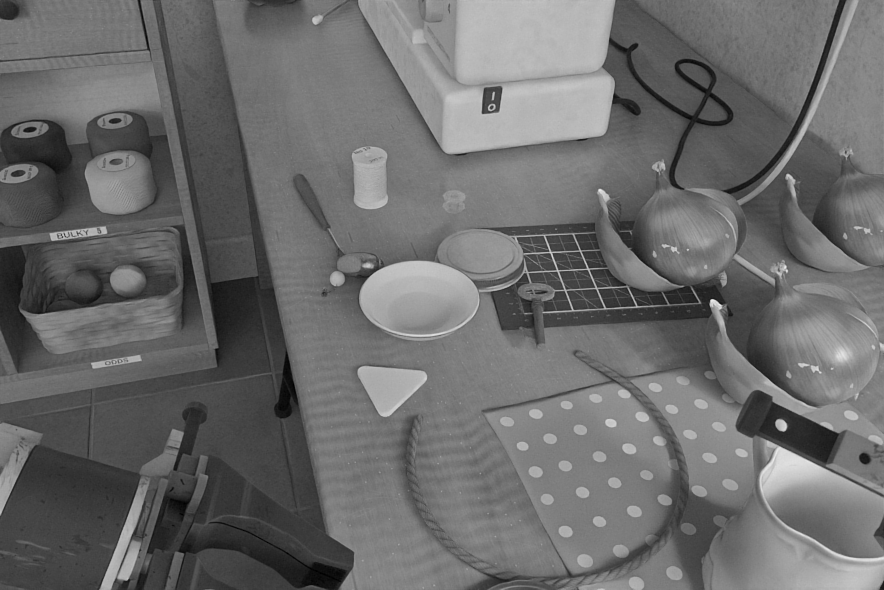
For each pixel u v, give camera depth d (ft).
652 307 2.121
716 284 2.149
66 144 4.869
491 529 1.599
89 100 5.021
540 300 2.083
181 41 5.047
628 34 3.566
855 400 1.895
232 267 6.083
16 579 1.101
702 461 1.740
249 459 4.841
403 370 1.910
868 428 1.822
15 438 1.209
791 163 2.733
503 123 2.639
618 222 2.243
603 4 2.492
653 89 3.147
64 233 4.445
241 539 1.308
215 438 4.958
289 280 2.184
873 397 1.904
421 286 2.139
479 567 1.518
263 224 2.390
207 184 5.672
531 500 1.649
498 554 1.557
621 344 2.022
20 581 1.104
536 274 2.216
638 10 3.792
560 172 2.652
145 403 5.164
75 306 5.083
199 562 1.180
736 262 2.297
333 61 3.272
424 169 2.645
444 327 2.019
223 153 5.566
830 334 1.704
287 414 5.088
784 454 1.380
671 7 3.702
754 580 1.342
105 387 5.262
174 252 5.546
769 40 3.105
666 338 2.043
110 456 4.834
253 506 1.299
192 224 4.626
